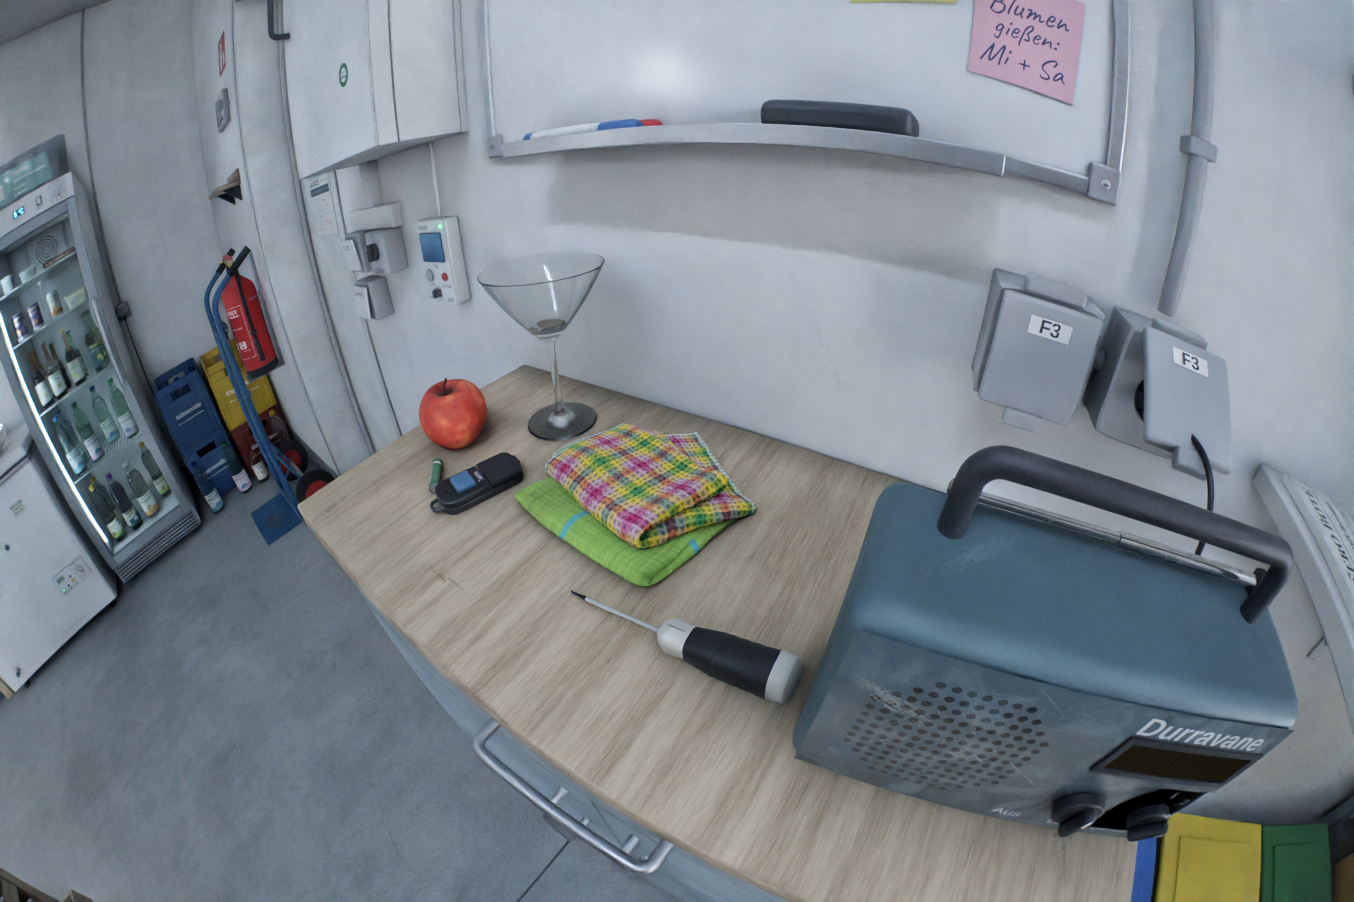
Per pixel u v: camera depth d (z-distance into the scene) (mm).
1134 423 231
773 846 179
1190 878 193
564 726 238
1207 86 116
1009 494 358
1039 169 227
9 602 547
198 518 1557
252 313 1337
